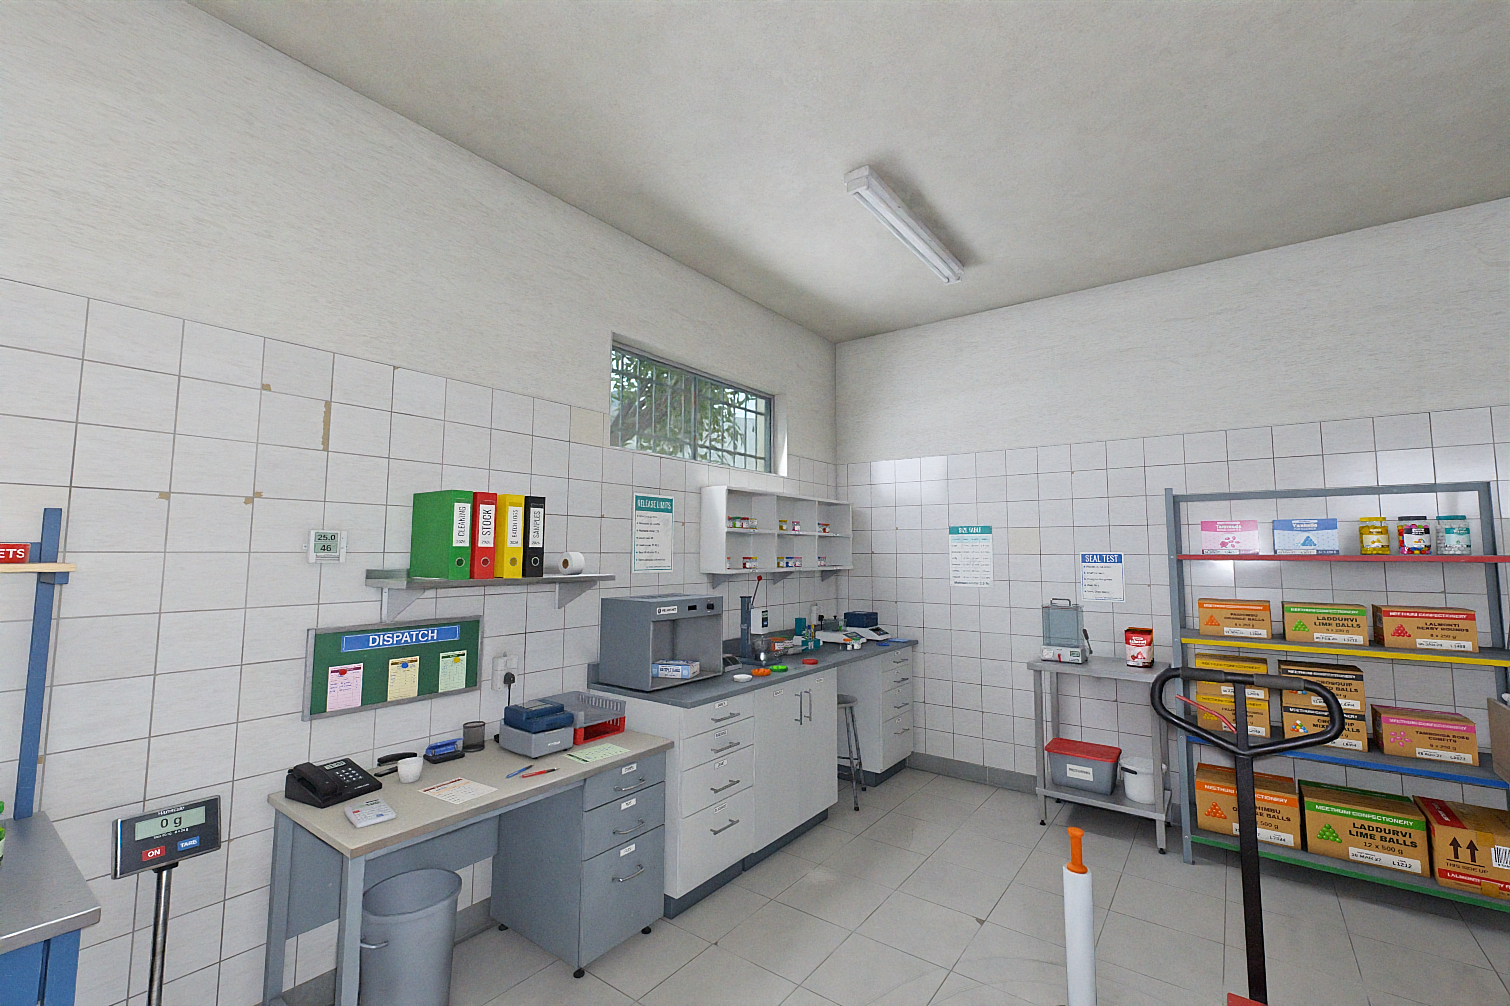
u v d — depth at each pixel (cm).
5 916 117.7
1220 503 358.7
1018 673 415.8
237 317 203.4
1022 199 304.8
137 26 187.7
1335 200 304.8
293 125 218.4
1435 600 306.4
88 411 175.6
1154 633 372.9
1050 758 367.6
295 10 199.8
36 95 170.9
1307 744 153.4
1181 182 290.4
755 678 315.8
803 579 461.5
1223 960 240.8
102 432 177.6
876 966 236.2
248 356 205.0
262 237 209.7
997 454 433.7
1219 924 263.9
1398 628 290.9
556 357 299.9
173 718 186.5
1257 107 241.6
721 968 234.7
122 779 177.5
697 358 380.4
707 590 377.2
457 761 235.4
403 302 244.9
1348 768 320.2
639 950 245.1
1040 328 423.1
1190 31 206.5
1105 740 383.9
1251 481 351.2
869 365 496.9
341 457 225.0
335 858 213.2
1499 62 219.3
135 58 187.0
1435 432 310.3
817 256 364.1
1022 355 428.8
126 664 179.2
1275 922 265.5
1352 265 332.9
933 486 458.9
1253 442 351.8
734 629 395.6
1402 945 250.4
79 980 169.3
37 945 116.6
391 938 194.0
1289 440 342.8
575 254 311.7
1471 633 277.9
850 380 506.1
